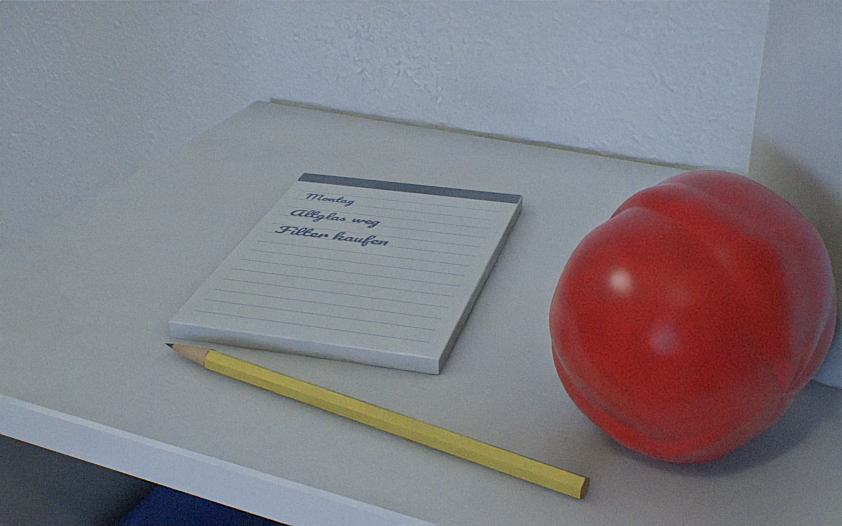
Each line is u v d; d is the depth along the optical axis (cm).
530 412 43.6
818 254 37.6
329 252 53.1
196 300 49.6
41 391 45.4
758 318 36.2
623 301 36.7
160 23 74.0
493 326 48.8
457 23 65.4
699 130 62.0
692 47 60.4
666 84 61.8
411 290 50.0
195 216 58.2
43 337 48.7
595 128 64.5
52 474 59.1
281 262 52.4
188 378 46.0
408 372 46.0
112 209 59.0
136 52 75.7
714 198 37.3
